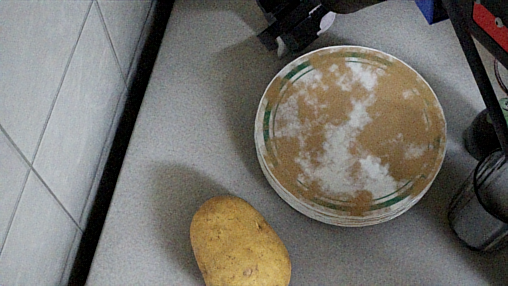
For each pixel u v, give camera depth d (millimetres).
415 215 651
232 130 685
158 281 627
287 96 658
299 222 649
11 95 454
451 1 402
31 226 532
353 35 727
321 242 641
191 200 657
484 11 404
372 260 634
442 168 669
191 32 729
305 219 650
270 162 629
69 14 523
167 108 695
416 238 642
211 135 683
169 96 700
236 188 662
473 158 673
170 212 652
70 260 641
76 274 667
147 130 685
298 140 648
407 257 635
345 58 673
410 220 649
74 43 546
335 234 644
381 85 667
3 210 476
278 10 604
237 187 662
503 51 400
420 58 717
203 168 670
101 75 626
